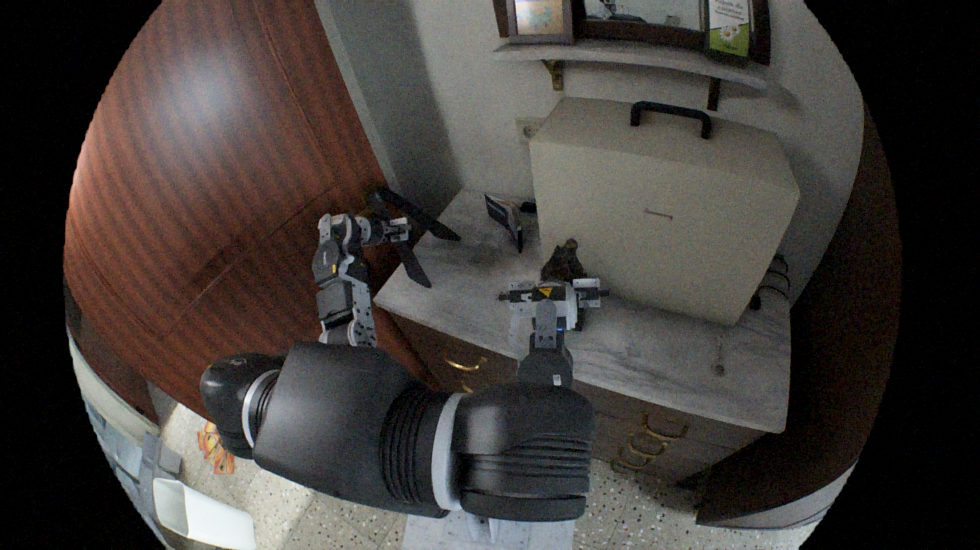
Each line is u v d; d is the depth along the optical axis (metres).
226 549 1.013
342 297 0.516
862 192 0.364
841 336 0.423
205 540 0.755
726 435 0.548
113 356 1.529
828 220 0.521
